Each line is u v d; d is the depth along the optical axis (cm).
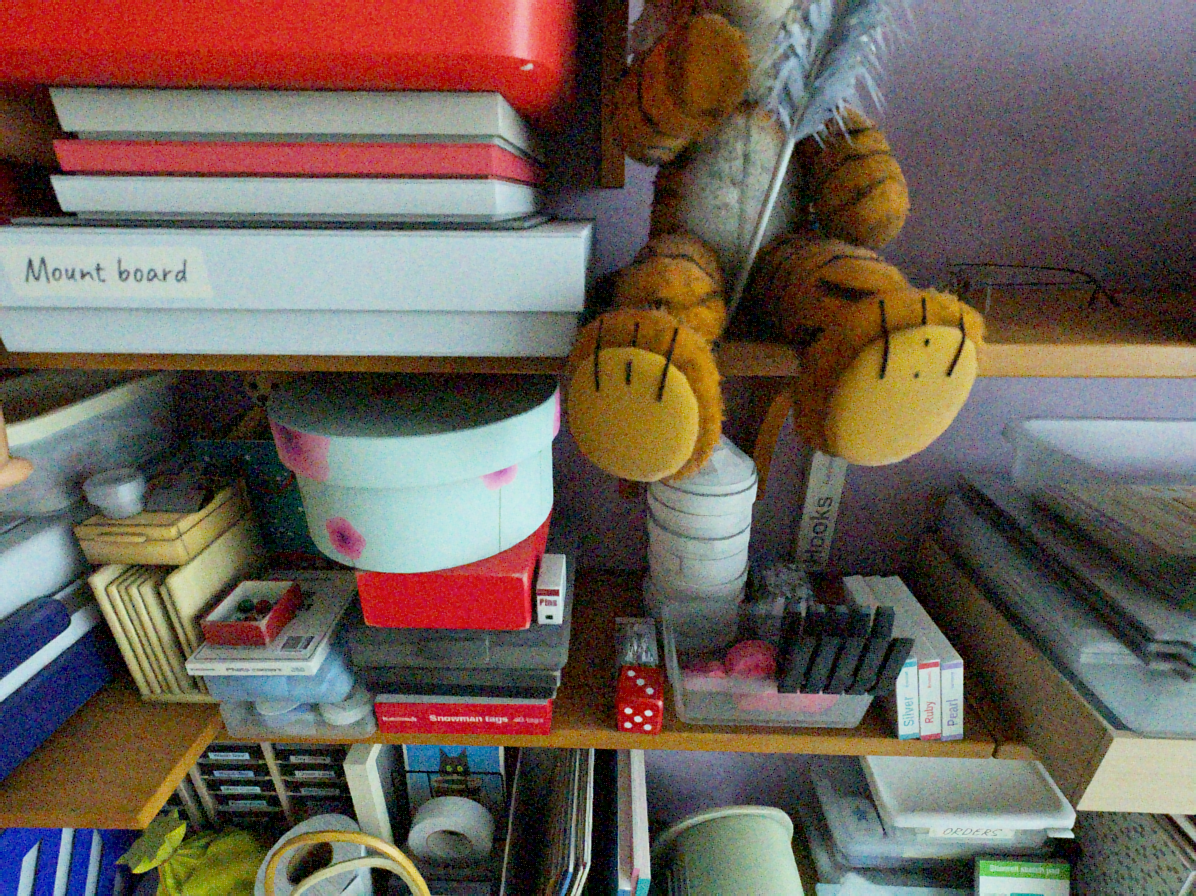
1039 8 42.0
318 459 34.0
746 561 52.0
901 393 24.2
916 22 42.5
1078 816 63.8
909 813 59.5
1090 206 47.5
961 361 23.4
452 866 63.5
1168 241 48.5
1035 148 45.8
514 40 22.7
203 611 42.7
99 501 39.7
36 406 41.7
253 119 26.3
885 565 63.1
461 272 26.0
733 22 27.4
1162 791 37.8
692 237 32.1
